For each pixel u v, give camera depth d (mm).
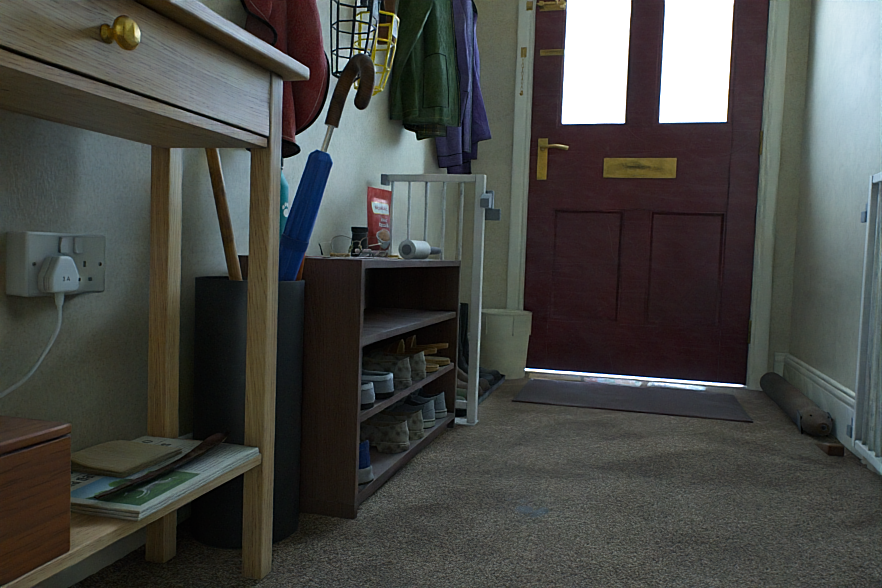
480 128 2908
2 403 953
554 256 3201
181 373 1329
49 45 672
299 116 1540
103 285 1075
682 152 3034
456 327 2119
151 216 1137
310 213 1225
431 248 2045
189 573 1131
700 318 3056
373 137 2224
